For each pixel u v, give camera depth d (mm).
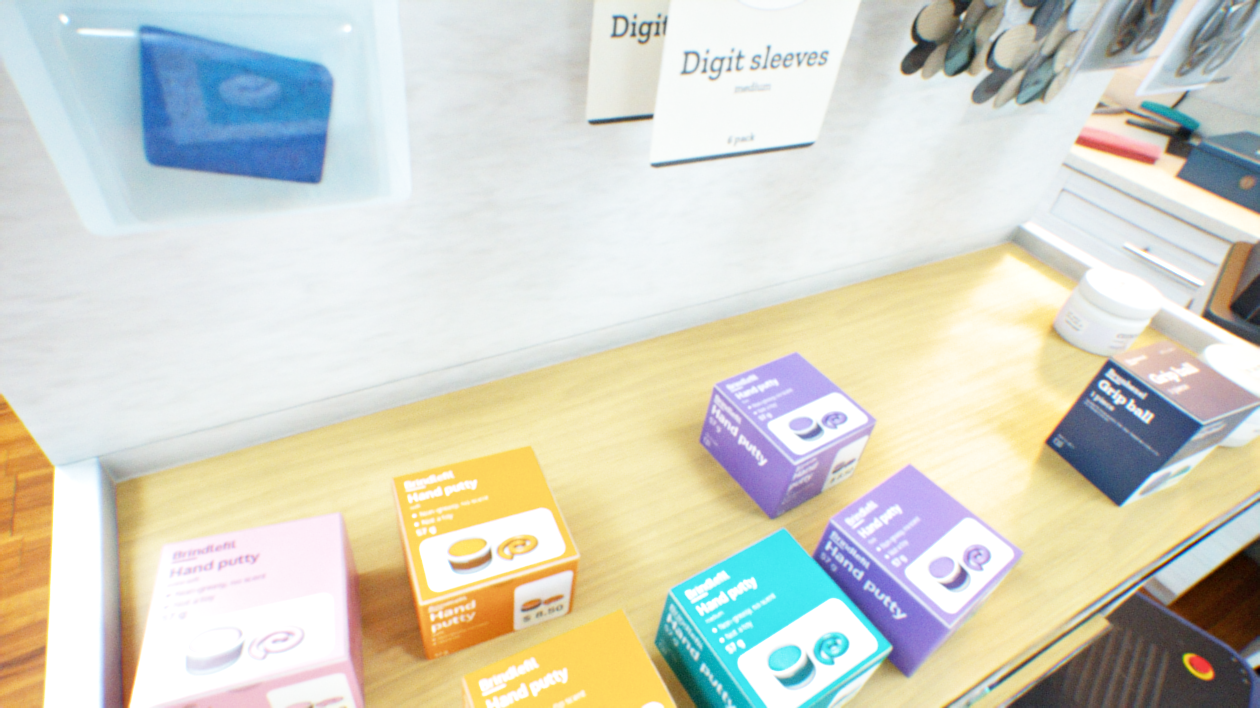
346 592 287
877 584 336
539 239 412
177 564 285
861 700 332
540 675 270
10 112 255
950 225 642
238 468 386
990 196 645
